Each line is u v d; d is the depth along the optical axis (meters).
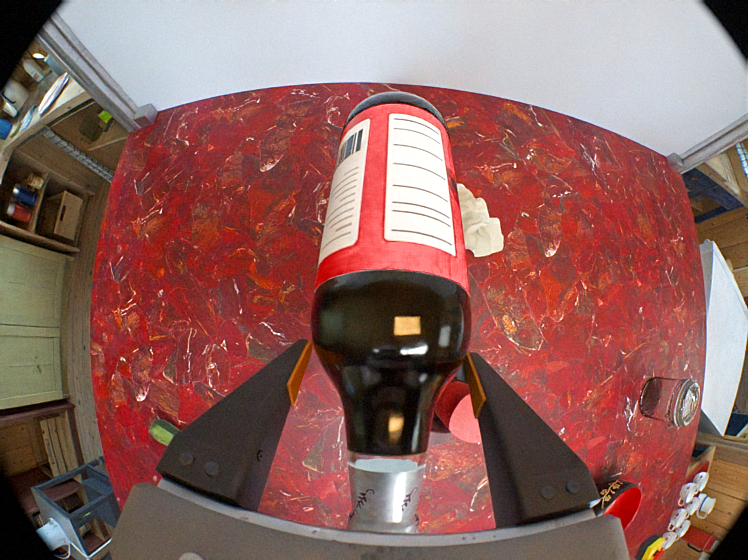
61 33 0.117
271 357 0.382
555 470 0.058
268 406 0.079
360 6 0.285
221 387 0.370
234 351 0.379
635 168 0.478
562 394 0.397
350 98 0.447
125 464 0.328
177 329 0.377
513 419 0.079
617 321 0.420
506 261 0.421
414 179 0.116
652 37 0.202
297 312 0.393
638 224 0.454
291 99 0.442
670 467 0.381
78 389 1.112
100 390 0.346
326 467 0.363
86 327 1.181
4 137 0.414
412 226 0.106
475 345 0.400
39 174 0.826
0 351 0.534
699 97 0.257
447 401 0.188
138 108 0.391
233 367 0.376
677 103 0.310
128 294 0.377
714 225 1.096
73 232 1.186
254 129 0.430
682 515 0.436
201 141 0.422
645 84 0.310
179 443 0.058
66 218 1.100
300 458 0.363
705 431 0.577
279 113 0.436
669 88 0.286
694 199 1.138
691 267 0.457
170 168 0.412
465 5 0.272
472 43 0.346
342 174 0.130
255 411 0.076
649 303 0.431
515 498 0.054
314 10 0.285
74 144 0.759
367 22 0.316
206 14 0.245
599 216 0.447
